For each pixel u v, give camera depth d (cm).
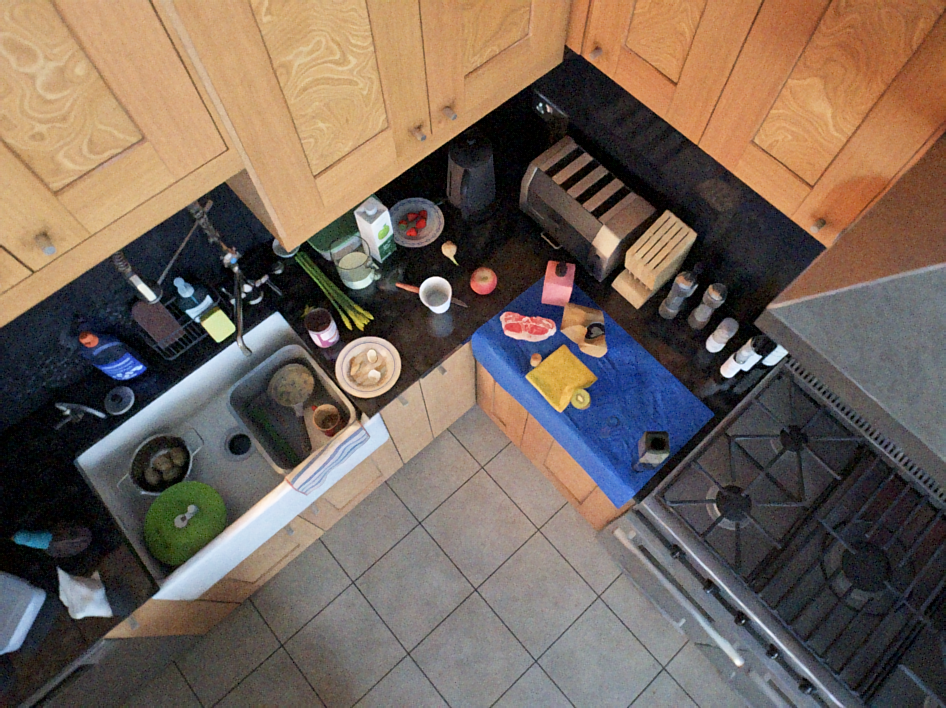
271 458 189.7
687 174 172.1
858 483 170.6
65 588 148.8
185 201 122.5
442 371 195.5
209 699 232.2
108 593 161.9
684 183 175.3
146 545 178.6
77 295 162.6
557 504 260.9
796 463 177.0
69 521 162.4
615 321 193.0
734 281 185.3
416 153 164.9
